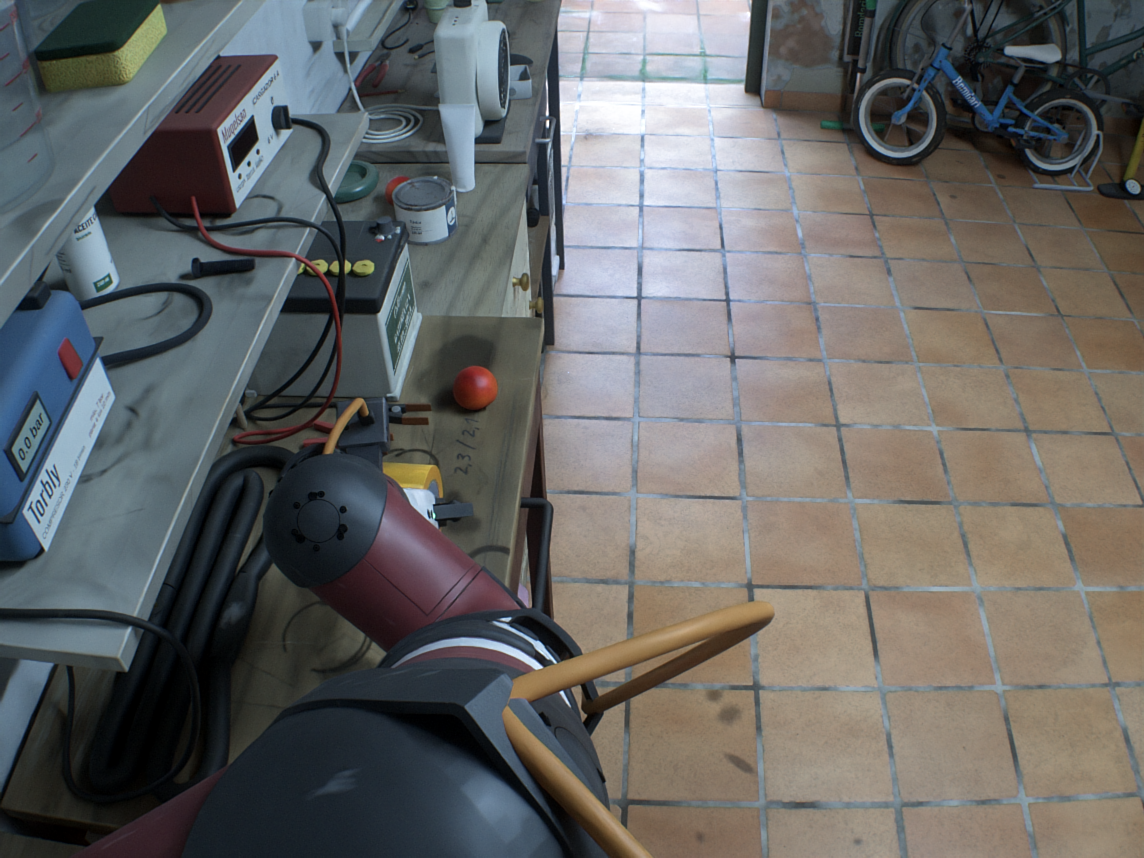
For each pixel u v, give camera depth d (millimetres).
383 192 1726
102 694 957
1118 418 2513
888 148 3468
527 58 2083
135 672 952
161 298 918
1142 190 3385
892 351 2720
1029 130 3361
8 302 450
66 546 691
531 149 1944
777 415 2535
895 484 2354
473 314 1462
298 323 1200
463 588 624
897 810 1749
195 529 1100
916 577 2148
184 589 1029
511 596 654
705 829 1737
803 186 3376
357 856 205
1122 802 1723
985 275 2993
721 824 1743
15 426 636
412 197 1580
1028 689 1926
